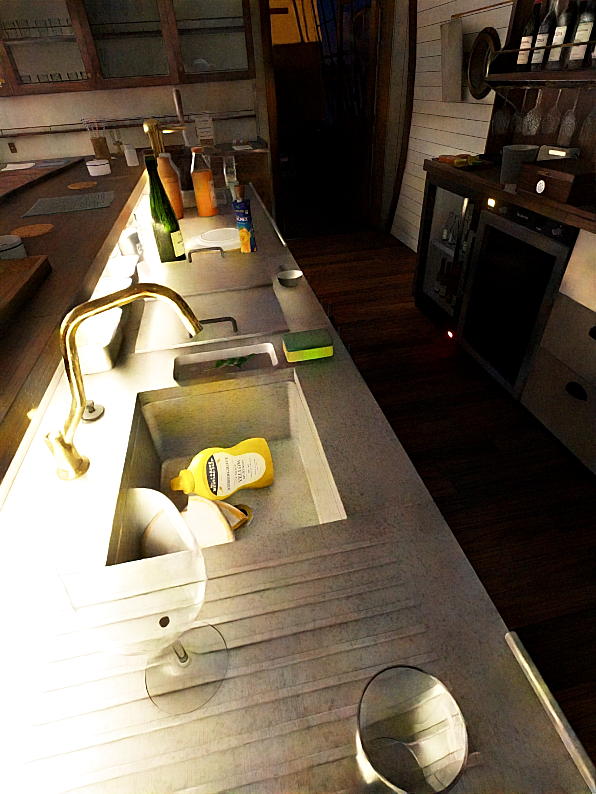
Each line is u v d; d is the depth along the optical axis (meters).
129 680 0.400
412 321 2.801
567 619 1.259
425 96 3.476
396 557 0.485
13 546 0.526
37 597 0.471
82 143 3.517
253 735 0.358
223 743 0.355
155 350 0.893
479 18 2.658
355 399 0.725
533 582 1.354
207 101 3.511
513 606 1.298
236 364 0.807
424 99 3.500
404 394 2.176
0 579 0.491
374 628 0.425
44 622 0.448
